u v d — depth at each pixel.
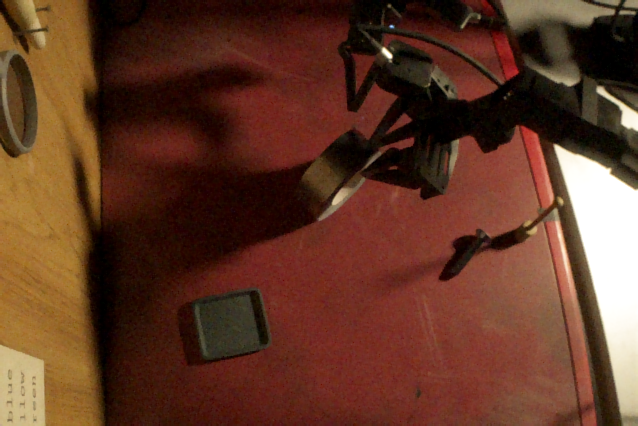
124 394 0.689
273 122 0.782
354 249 0.727
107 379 0.695
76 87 0.669
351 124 0.776
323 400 0.677
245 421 0.675
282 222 0.741
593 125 0.485
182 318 0.712
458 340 0.689
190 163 0.770
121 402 0.687
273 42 0.819
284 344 0.698
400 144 0.765
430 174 0.578
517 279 0.707
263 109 0.788
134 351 0.704
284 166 0.763
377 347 0.692
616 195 0.782
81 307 0.623
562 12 0.878
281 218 0.743
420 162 0.572
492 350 0.683
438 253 0.721
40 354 0.478
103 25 0.842
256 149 0.771
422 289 0.709
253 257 0.730
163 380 0.692
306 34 0.821
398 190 0.747
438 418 0.664
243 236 0.738
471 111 0.560
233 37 0.824
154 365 0.698
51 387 0.498
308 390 0.682
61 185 0.582
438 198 0.742
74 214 0.625
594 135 0.496
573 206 0.780
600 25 0.860
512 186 0.742
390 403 0.673
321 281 0.718
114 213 0.755
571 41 0.861
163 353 0.701
